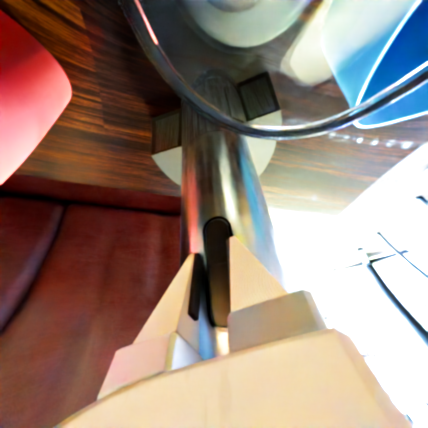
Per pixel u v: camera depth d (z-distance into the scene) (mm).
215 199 118
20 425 481
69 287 588
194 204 123
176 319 71
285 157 305
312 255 2097
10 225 636
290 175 330
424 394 5587
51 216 677
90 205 731
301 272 2355
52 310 556
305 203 379
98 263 643
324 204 385
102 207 737
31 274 597
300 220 1679
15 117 159
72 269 612
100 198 745
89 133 260
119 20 195
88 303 585
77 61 213
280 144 289
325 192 363
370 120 171
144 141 272
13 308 562
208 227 108
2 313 550
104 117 247
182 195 144
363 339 4871
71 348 531
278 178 332
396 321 3816
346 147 301
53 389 501
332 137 288
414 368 1606
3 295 559
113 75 219
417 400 6490
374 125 168
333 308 3345
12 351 517
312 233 1821
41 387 499
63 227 669
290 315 52
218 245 99
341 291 2846
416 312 3422
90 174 302
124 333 564
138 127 258
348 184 353
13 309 562
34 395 494
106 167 296
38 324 539
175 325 69
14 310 563
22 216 655
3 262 589
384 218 1735
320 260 2183
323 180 342
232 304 65
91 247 656
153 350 63
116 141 269
